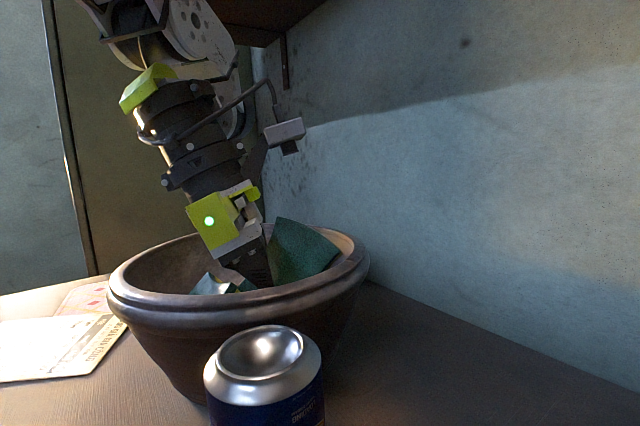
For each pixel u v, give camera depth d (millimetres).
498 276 361
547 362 311
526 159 318
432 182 420
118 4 233
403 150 453
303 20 612
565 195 293
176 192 769
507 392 277
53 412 281
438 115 396
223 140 270
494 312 371
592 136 268
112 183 690
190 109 250
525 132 315
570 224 293
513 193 334
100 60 649
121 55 246
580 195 283
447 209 406
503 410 258
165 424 266
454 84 372
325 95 589
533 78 300
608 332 277
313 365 163
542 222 314
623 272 263
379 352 351
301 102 663
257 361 178
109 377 330
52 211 1346
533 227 322
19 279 1303
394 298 479
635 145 245
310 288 241
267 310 225
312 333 259
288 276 283
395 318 421
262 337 192
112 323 439
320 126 618
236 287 296
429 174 422
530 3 291
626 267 261
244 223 258
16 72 1221
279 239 292
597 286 281
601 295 279
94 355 367
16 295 569
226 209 202
